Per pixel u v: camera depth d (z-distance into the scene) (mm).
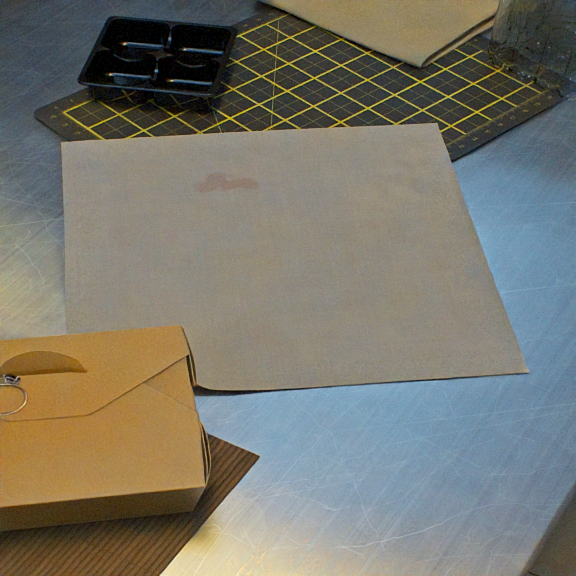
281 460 517
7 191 634
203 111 683
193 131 670
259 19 752
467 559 485
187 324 569
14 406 458
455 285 593
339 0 763
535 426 534
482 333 571
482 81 712
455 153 664
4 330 564
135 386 468
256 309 577
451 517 499
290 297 583
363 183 642
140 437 451
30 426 454
